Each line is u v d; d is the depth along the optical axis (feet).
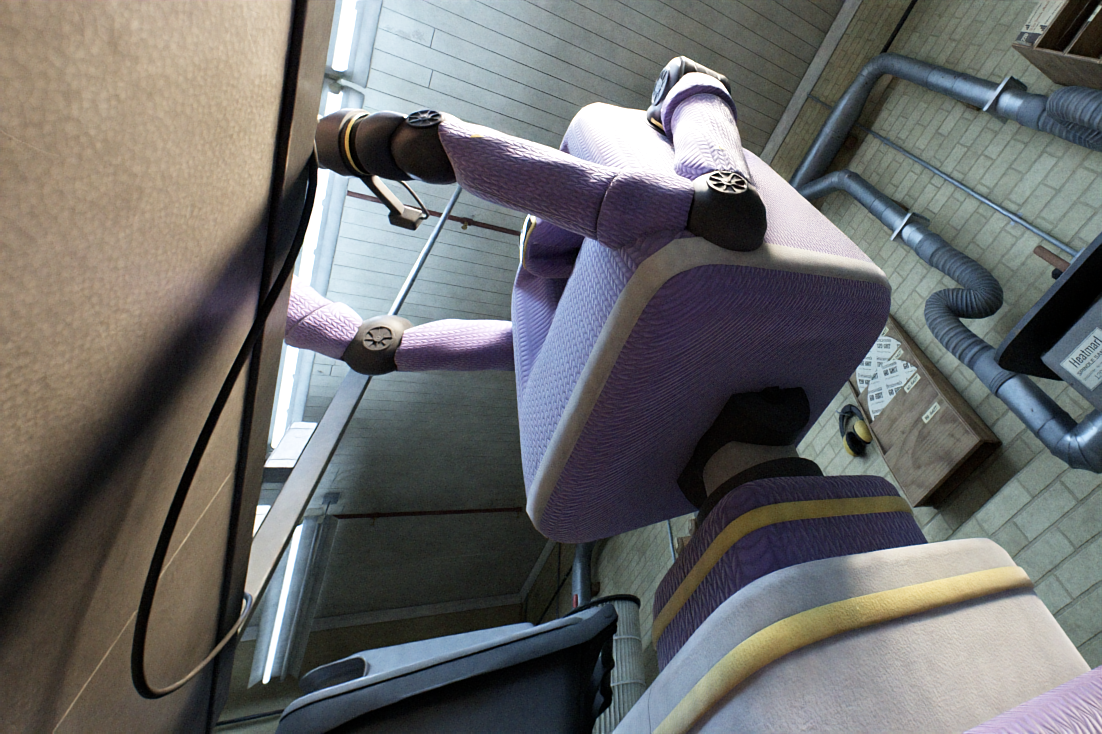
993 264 5.158
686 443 1.406
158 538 1.056
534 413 1.580
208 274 0.904
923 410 5.066
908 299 6.016
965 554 0.969
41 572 0.723
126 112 0.599
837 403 6.554
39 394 0.610
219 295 0.969
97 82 0.546
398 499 12.549
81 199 0.576
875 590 0.799
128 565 0.967
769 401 1.421
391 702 3.707
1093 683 0.707
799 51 9.441
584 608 7.913
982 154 5.689
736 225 1.198
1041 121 4.589
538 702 3.935
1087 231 4.441
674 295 1.115
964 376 5.073
